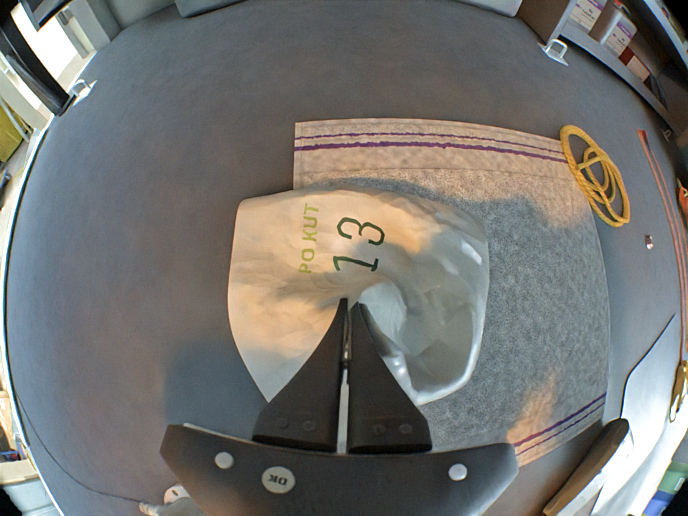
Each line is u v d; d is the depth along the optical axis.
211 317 0.231
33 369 0.194
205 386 0.215
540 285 0.233
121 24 0.433
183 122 0.291
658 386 0.172
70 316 0.225
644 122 0.361
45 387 0.190
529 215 0.252
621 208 0.264
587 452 0.174
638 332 0.213
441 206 0.211
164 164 0.274
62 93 0.320
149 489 0.172
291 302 0.190
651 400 0.168
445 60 0.320
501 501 0.172
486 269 0.198
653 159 0.313
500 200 0.256
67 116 0.338
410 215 0.198
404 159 0.266
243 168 0.269
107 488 0.157
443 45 0.333
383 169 0.263
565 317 0.223
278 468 0.058
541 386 0.206
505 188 0.260
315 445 0.074
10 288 0.229
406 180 0.260
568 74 0.350
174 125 0.290
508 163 0.268
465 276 0.185
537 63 0.344
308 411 0.085
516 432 0.195
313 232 0.230
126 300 0.234
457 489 0.050
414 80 0.303
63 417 0.182
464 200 0.255
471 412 0.205
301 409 0.086
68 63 0.919
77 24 0.269
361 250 0.227
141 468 0.181
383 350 0.131
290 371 0.216
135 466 0.180
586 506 0.130
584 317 0.222
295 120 0.284
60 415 0.181
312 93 0.295
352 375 0.107
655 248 0.247
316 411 0.085
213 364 0.221
